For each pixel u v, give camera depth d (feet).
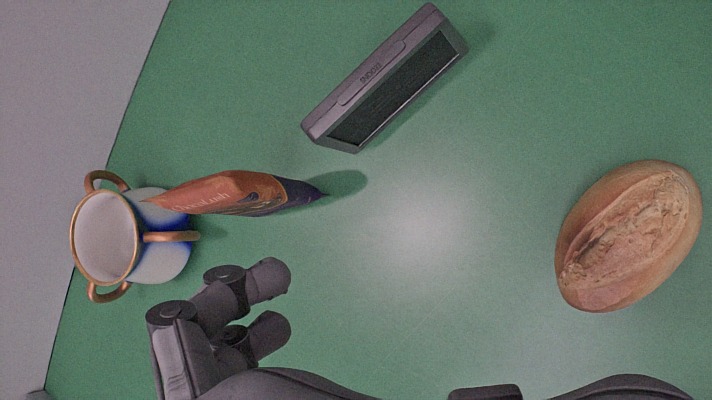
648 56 1.630
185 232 1.866
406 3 1.875
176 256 1.990
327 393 0.371
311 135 1.602
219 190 1.405
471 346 1.786
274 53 2.025
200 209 1.494
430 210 1.837
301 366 1.967
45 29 1.716
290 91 2.001
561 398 0.312
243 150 2.055
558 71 1.718
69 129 2.007
